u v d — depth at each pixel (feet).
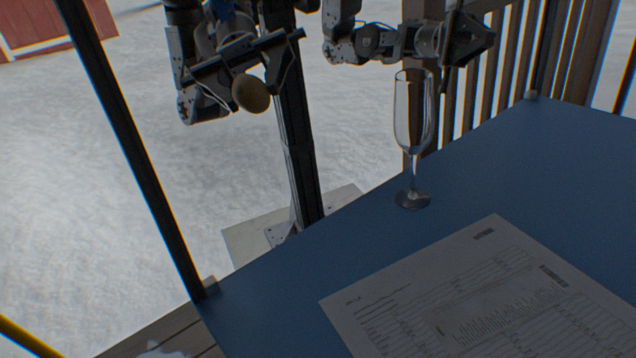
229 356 1.580
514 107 2.944
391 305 1.682
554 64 5.981
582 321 1.525
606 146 2.421
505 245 1.877
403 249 1.933
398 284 1.766
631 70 6.323
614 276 1.673
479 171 2.365
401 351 1.512
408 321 1.611
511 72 5.346
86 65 1.187
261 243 3.775
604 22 6.252
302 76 2.735
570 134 2.571
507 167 2.366
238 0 1.882
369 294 1.740
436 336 1.542
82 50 1.166
